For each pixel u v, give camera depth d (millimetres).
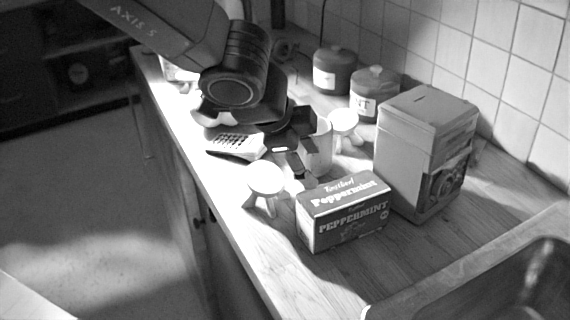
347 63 1054
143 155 1619
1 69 2452
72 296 1705
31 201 2220
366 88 942
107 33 2847
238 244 693
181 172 1141
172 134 1020
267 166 767
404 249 673
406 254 665
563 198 755
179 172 1140
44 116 2743
